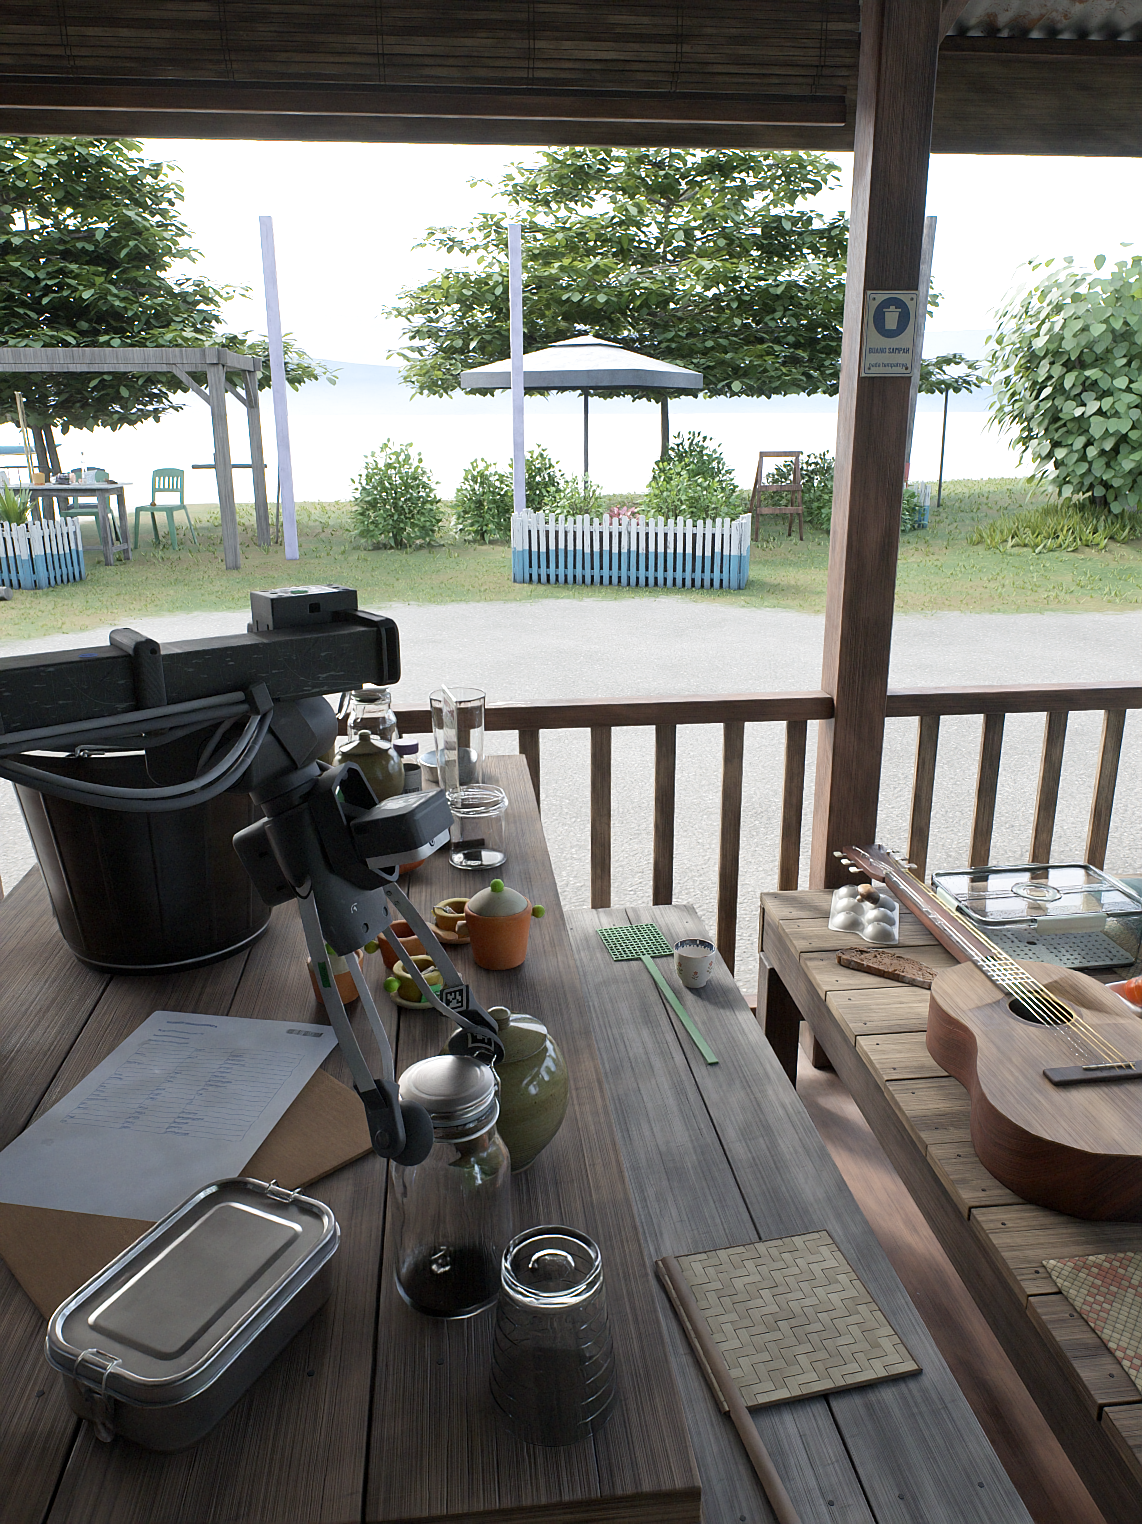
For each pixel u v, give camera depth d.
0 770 0.521
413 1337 0.744
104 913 1.185
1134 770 4.340
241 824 1.210
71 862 1.167
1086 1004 1.611
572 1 1.782
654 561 9.007
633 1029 1.690
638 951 1.927
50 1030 1.119
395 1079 1.064
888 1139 1.598
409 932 1.261
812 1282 1.191
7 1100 1.004
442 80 1.813
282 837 0.695
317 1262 0.738
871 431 2.002
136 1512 0.626
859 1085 1.708
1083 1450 1.111
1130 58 2.709
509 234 10.441
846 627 2.103
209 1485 0.642
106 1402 0.641
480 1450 0.663
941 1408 1.044
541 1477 0.646
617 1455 0.659
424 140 2.642
